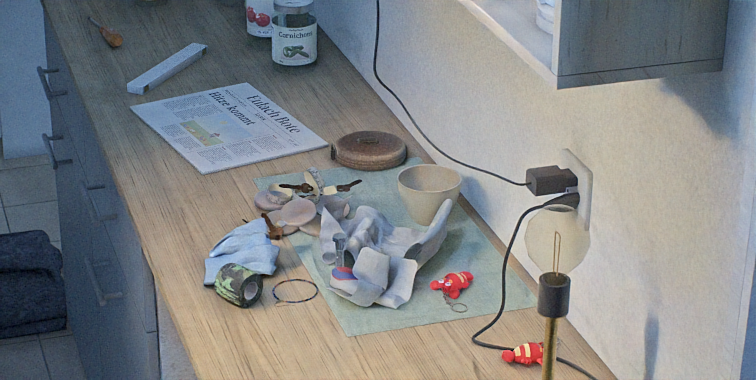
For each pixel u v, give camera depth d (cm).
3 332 393.6
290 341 223.2
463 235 251.4
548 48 179.3
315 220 252.5
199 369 216.6
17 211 457.2
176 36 327.3
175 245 247.7
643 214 202.3
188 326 226.4
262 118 289.4
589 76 173.3
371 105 296.6
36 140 488.6
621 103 204.2
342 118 291.2
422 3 271.4
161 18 336.7
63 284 411.9
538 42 180.9
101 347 332.6
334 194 263.7
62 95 341.8
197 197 262.4
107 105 295.6
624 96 203.1
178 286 236.5
